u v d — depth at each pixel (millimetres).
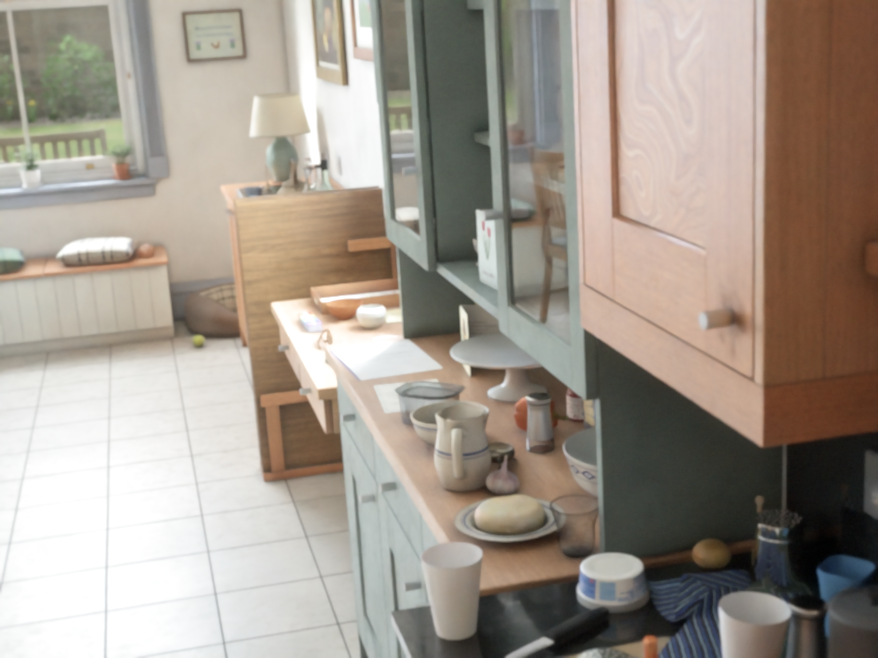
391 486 2633
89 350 7008
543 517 2087
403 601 2762
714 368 1392
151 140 7287
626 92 1563
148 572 4179
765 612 1583
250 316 4766
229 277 7595
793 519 1827
